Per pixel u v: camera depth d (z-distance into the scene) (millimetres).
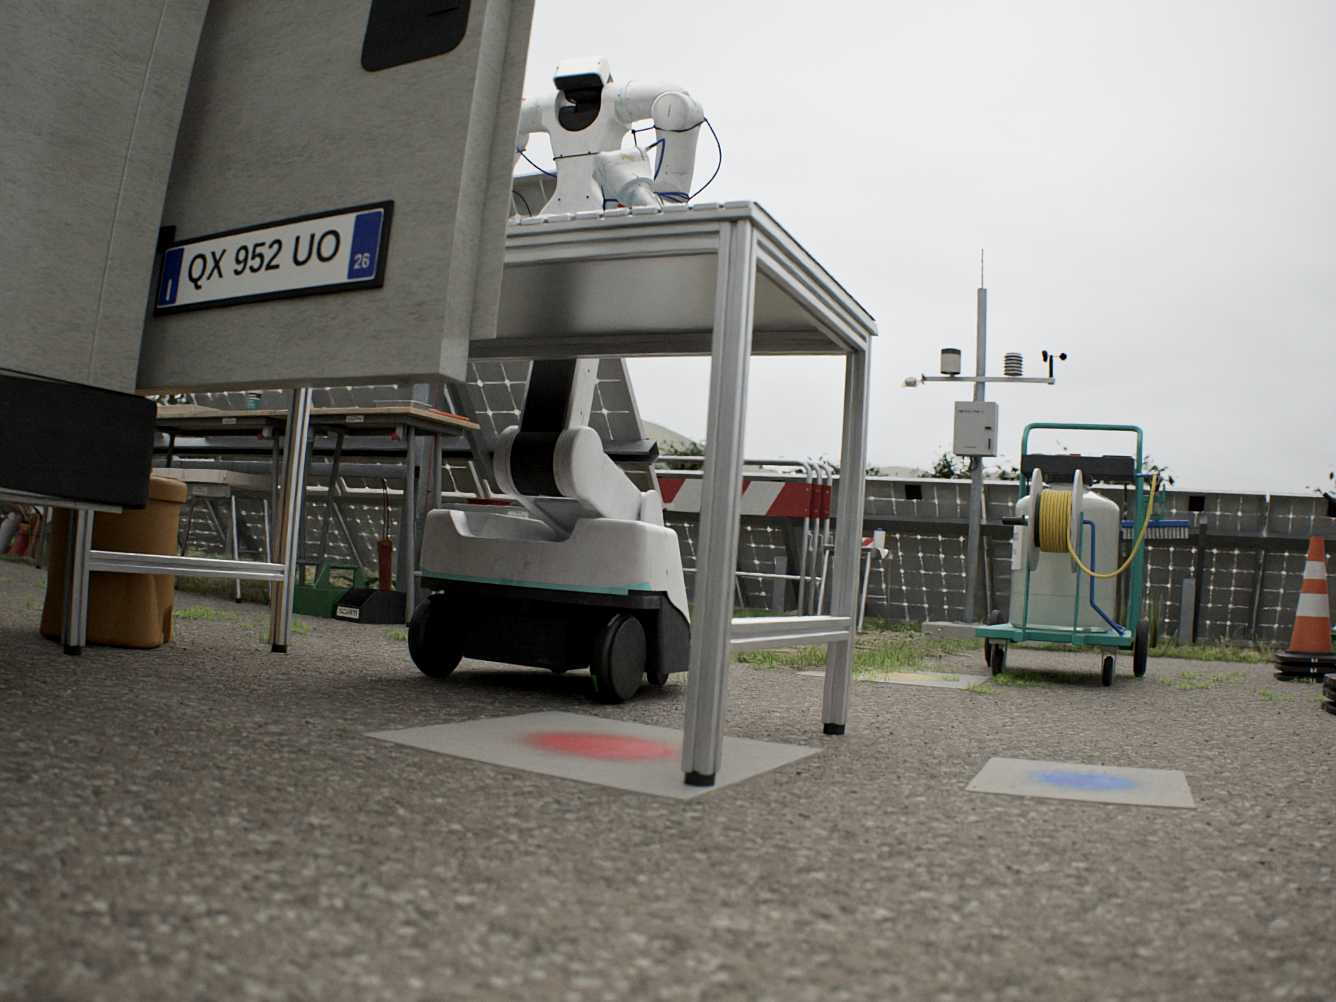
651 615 2347
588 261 1564
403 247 1455
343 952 680
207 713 1573
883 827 1212
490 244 1473
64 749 1156
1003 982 697
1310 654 3669
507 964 699
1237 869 984
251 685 1949
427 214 1442
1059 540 3167
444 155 1440
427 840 1011
